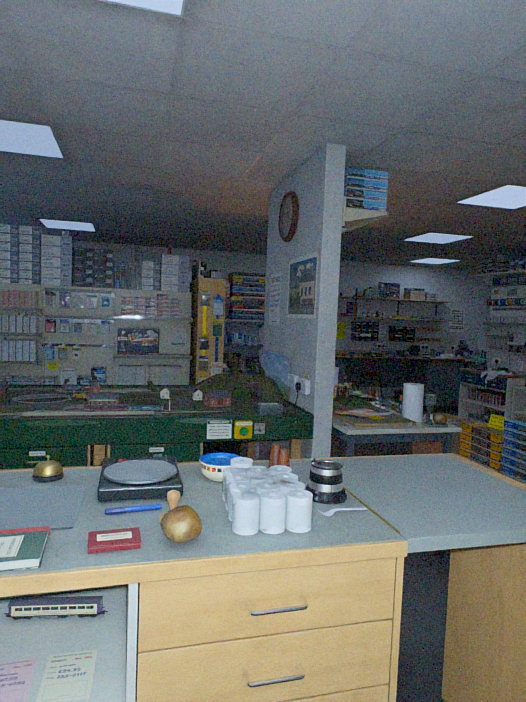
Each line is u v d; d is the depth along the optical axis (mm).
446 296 8598
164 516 1042
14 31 1788
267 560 1012
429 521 1211
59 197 4363
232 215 4845
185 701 1004
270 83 2101
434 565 2855
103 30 1760
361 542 1081
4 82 2197
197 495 1324
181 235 6183
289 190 3418
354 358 7509
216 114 2444
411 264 8280
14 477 1412
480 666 1652
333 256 2837
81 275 5150
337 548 1052
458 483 1512
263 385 3538
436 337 8613
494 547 1597
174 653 990
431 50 1806
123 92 2244
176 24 1707
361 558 1068
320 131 2610
